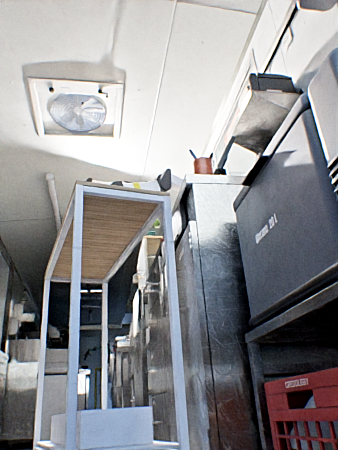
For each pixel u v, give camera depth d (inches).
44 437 130.78
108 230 66.04
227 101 97.32
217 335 42.83
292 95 60.52
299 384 31.21
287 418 32.98
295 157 31.97
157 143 117.58
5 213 149.33
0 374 162.45
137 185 67.51
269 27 73.70
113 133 114.40
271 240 36.21
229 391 40.56
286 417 33.15
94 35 84.18
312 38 58.76
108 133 114.27
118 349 136.51
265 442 37.03
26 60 88.67
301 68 61.87
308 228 29.88
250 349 40.70
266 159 37.32
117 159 124.72
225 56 88.97
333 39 53.48
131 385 137.45
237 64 90.30
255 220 39.93
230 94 95.15
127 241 70.63
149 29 83.25
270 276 36.34
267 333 36.73
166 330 63.54
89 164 126.57
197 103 102.38
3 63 88.73
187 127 110.83
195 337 44.89
